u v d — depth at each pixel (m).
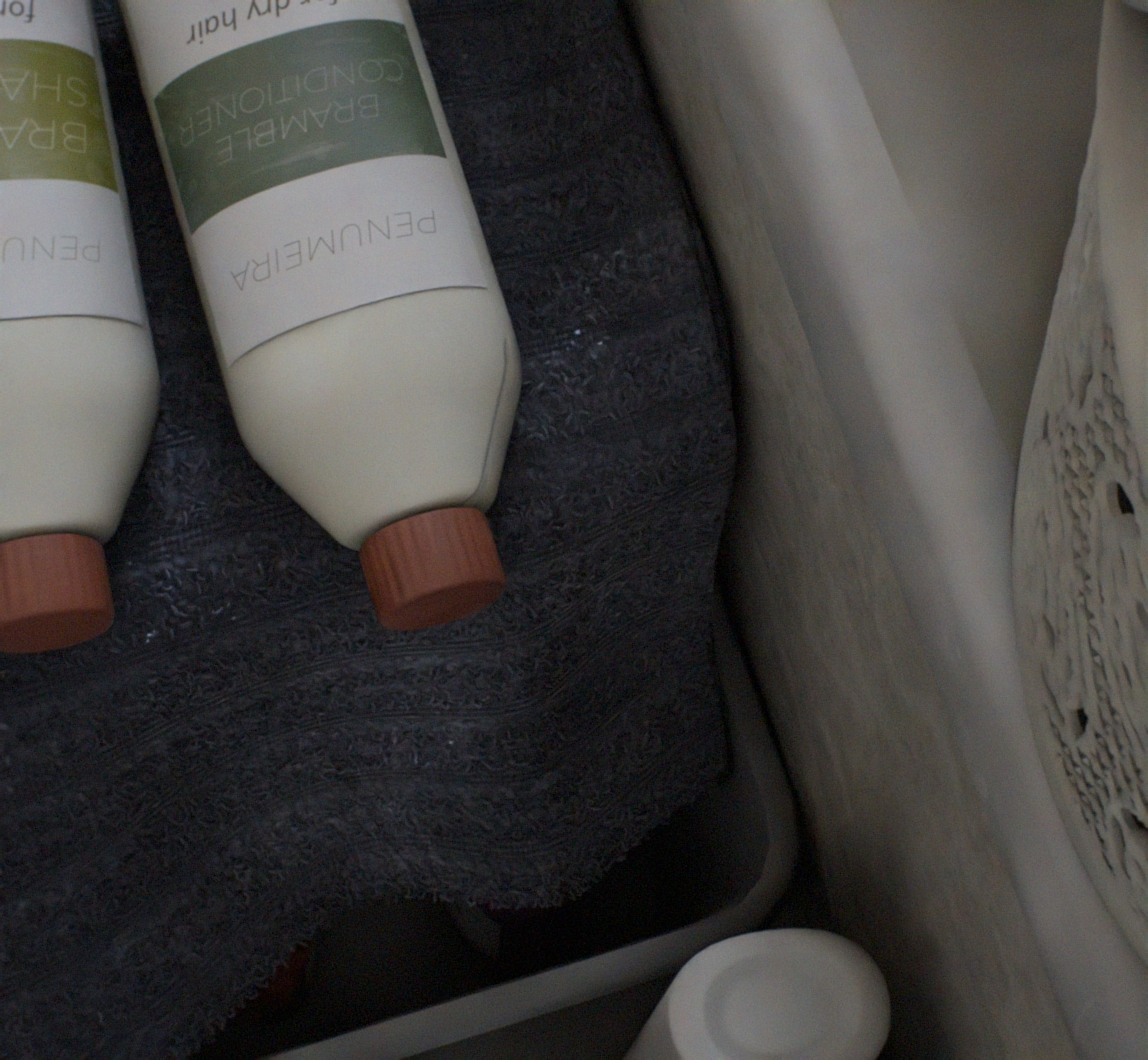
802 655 0.553
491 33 0.552
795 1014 0.495
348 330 0.477
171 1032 0.551
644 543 0.547
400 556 0.475
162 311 0.527
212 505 0.507
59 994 0.532
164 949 0.547
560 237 0.533
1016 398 0.387
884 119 0.404
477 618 0.525
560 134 0.540
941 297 0.393
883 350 0.393
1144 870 0.312
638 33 0.542
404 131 0.495
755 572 0.579
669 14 0.508
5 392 0.470
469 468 0.481
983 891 0.454
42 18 0.504
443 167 0.497
